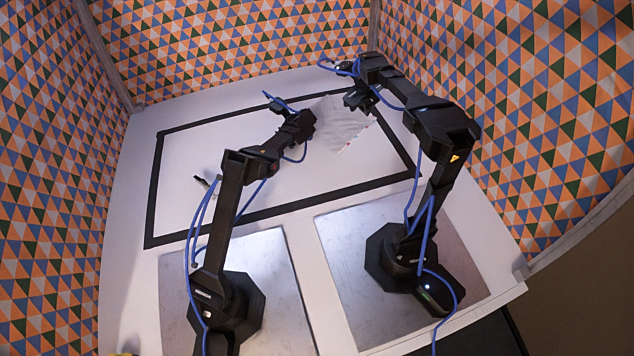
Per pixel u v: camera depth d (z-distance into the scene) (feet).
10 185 1.413
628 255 1.929
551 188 1.897
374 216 2.671
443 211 2.660
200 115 3.840
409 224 1.908
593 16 1.076
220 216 1.783
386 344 1.998
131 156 3.419
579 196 1.616
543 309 3.463
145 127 3.779
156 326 2.105
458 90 2.819
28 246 1.496
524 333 3.928
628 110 1.053
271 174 1.941
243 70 4.232
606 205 1.287
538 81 1.770
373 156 3.207
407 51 3.575
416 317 2.067
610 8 0.912
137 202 2.944
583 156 1.521
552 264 3.254
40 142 1.864
